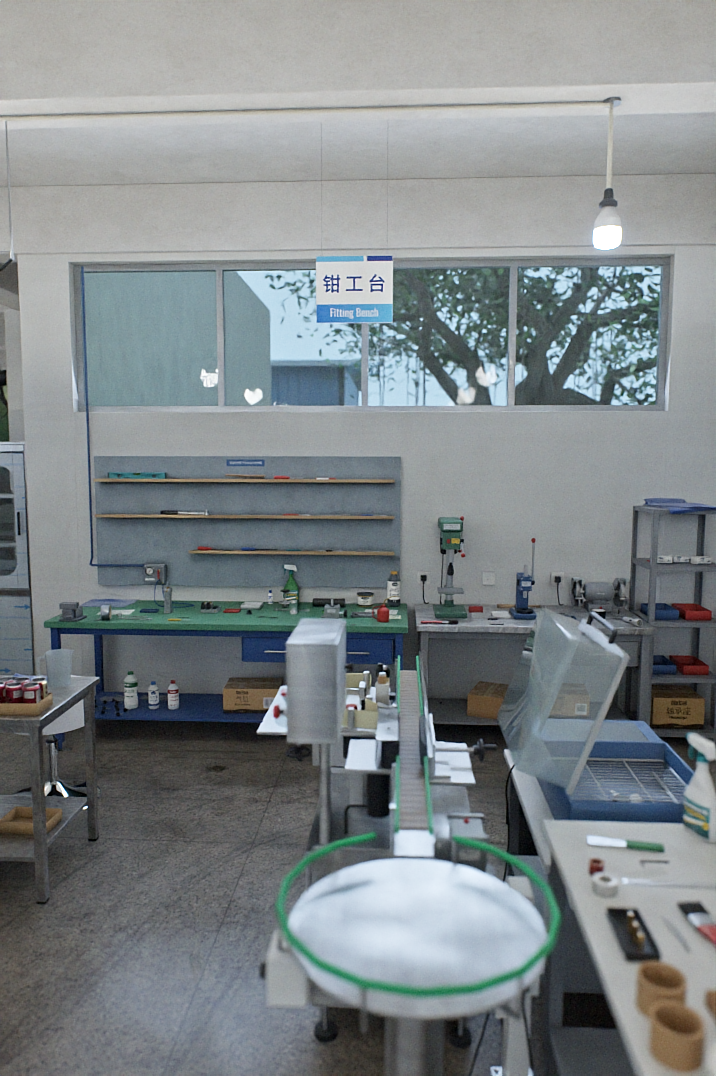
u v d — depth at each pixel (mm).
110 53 2923
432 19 2843
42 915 3031
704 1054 1312
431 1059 1546
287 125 4165
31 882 3268
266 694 4900
